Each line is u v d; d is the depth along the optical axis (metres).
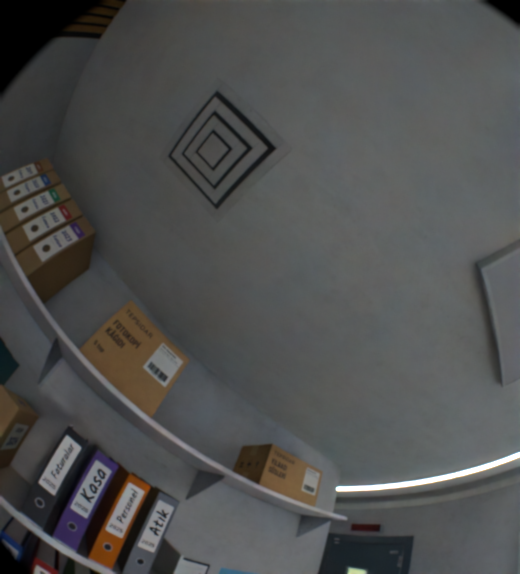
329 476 1.399
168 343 0.750
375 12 0.179
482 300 0.548
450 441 1.037
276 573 0.743
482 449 1.046
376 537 1.628
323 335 0.788
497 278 0.464
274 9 0.212
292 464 0.918
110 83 0.346
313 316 0.750
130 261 0.817
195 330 0.957
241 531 0.791
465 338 0.639
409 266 0.566
